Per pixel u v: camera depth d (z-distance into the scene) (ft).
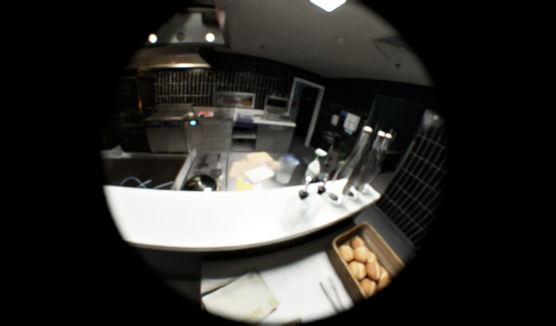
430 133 3.076
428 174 3.143
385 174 10.702
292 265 1.212
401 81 3.997
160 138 6.153
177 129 6.369
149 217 0.702
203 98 8.018
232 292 0.752
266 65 8.184
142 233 0.557
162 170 2.220
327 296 0.819
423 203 3.163
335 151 8.499
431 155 3.057
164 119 5.729
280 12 2.386
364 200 1.485
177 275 1.406
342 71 6.734
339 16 1.967
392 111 8.513
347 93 7.988
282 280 1.016
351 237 1.623
